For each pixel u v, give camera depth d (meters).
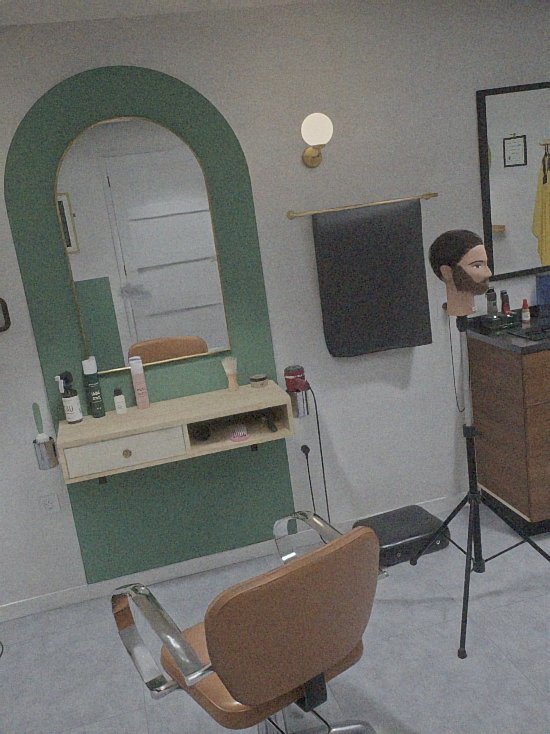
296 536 3.347
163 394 3.043
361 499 3.405
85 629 2.948
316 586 1.679
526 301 3.296
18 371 2.897
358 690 2.396
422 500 3.489
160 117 2.812
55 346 2.893
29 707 2.535
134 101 2.777
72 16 2.625
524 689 2.308
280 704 1.779
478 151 3.187
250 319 3.069
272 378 3.148
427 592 2.884
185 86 2.811
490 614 2.698
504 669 2.406
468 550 2.608
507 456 3.193
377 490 3.416
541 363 2.944
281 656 1.685
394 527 3.217
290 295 3.111
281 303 3.109
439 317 3.308
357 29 2.948
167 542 3.186
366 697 2.361
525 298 3.398
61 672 2.698
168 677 2.587
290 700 1.797
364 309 3.106
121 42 2.742
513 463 3.154
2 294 2.822
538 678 2.347
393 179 3.118
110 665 2.698
